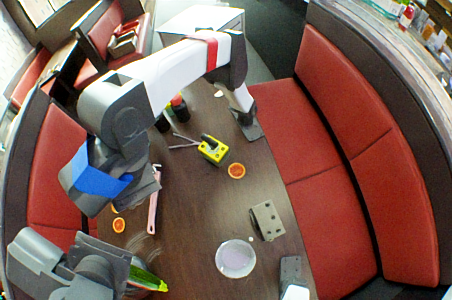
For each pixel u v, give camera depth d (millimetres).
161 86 180
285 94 1094
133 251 519
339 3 641
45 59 1773
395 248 435
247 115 559
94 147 167
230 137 676
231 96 426
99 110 129
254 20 1678
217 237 526
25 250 70
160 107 190
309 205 790
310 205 789
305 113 1018
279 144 947
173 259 503
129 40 1437
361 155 659
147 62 176
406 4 905
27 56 1339
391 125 454
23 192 436
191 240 528
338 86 695
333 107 786
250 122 669
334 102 766
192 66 218
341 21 521
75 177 135
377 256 602
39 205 499
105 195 168
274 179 590
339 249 669
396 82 388
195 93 793
